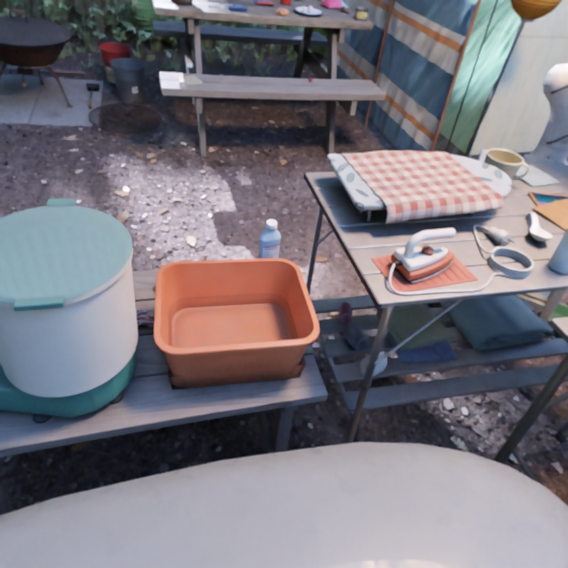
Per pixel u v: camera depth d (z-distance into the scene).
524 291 1.102
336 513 0.731
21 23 3.206
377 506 0.748
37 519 0.715
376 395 1.391
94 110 3.492
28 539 0.674
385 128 3.527
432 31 2.919
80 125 3.277
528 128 3.307
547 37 3.210
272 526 0.706
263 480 0.766
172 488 0.762
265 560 0.666
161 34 3.635
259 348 1.071
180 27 3.746
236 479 0.775
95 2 4.941
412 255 1.071
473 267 1.146
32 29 3.184
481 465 0.877
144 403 1.117
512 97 3.211
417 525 0.730
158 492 0.753
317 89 2.984
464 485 0.800
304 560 0.670
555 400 1.196
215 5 3.046
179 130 3.425
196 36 2.970
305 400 1.182
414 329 1.582
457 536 0.725
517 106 3.249
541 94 3.284
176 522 0.701
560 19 3.232
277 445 1.337
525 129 3.304
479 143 3.237
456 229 1.277
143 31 4.573
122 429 1.068
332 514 0.729
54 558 0.655
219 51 4.656
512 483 0.846
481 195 1.255
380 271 1.095
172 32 3.645
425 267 1.070
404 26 3.221
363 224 1.253
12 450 1.016
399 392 1.410
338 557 0.678
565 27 3.247
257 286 1.357
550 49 3.241
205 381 1.147
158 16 4.797
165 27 3.687
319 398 1.192
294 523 0.712
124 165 2.916
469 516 0.755
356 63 3.979
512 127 3.277
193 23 2.911
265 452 1.391
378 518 0.731
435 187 1.272
